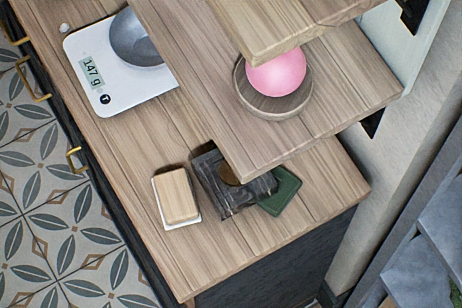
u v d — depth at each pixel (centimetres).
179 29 114.1
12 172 234.8
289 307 210.1
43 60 152.6
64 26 153.9
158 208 142.6
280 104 108.3
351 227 173.3
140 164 145.4
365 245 171.6
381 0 83.6
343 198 144.0
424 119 120.3
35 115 241.3
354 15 83.2
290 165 146.0
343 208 144.4
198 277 138.4
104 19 153.7
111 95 148.1
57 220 230.0
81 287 223.4
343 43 113.9
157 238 140.7
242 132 108.8
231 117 109.5
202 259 139.6
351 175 145.6
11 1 156.9
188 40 113.5
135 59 149.8
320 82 111.6
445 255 143.8
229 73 111.8
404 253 181.1
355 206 154.1
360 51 113.5
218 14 82.4
